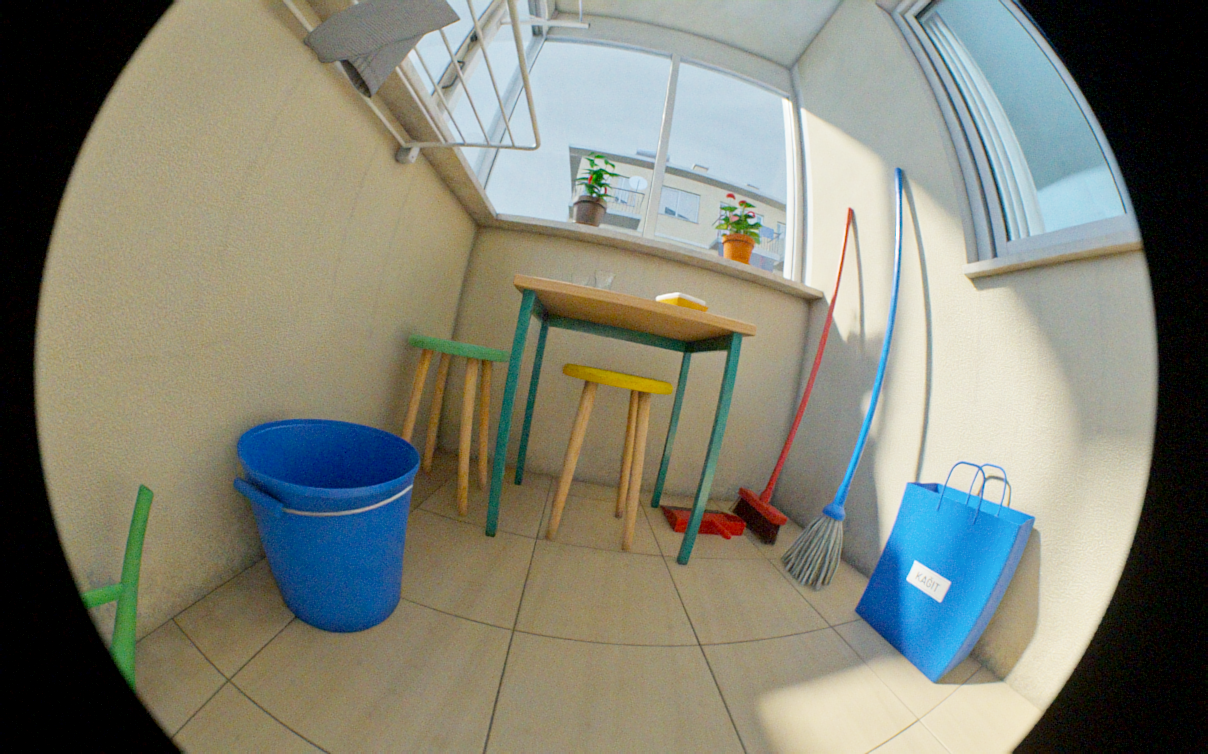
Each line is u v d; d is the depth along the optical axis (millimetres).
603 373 749
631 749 238
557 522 788
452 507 827
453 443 1244
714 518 1078
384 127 499
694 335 930
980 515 288
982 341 442
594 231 1140
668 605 580
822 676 335
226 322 280
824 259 1183
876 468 765
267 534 256
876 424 806
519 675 348
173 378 190
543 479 1213
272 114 228
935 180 546
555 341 1247
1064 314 183
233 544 280
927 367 631
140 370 130
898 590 416
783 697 308
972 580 249
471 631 415
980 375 444
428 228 846
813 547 687
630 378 745
